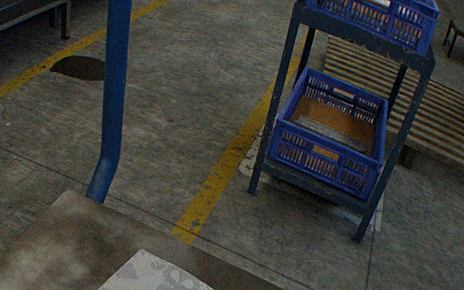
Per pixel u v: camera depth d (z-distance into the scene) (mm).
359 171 1522
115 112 534
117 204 1578
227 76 2424
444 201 1935
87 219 538
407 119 1307
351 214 1737
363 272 1523
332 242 1604
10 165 1651
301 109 1902
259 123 2111
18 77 2127
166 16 2984
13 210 1492
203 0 3383
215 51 2653
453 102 2500
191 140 1920
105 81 515
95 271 486
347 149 1486
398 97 2347
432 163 2164
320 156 1549
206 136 1959
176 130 1959
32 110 1930
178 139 1911
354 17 1260
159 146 1856
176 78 2315
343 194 1575
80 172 1672
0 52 2308
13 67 2197
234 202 1674
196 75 2374
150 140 1877
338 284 1466
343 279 1485
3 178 1597
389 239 1670
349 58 2605
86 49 2435
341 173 1555
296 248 1554
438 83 2705
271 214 1659
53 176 1637
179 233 1522
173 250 522
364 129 1883
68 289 465
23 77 2132
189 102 2151
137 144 1844
